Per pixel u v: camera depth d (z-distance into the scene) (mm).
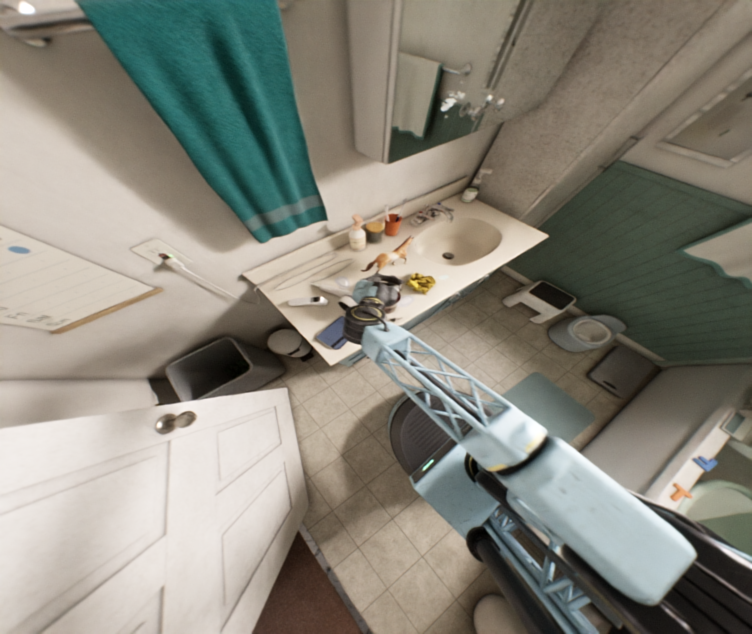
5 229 378
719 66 676
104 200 420
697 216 909
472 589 1012
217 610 517
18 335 549
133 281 586
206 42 286
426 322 1656
